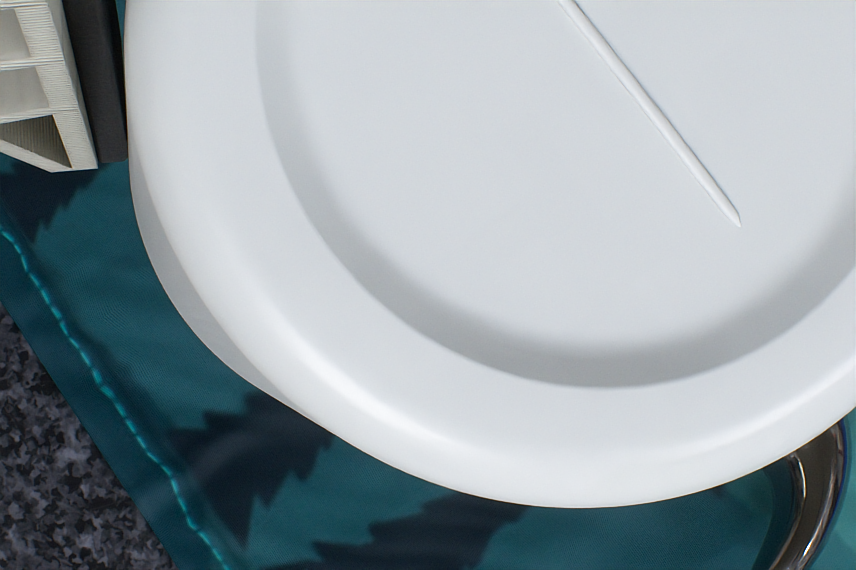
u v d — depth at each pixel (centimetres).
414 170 8.6
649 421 8.6
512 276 8.6
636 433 8.5
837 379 8.7
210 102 8.2
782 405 8.7
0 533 24.5
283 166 8.3
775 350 8.7
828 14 8.9
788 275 8.9
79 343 25.0
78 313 25.0
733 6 8.8
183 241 8.3
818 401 8.7
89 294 25.1
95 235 25.2
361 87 8.5
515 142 8.6
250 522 24.7
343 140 8.5
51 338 24.9
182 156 8.2
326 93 8.5
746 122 8.8
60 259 25.1
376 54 8.5
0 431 24.7
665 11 8.8
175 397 24.9
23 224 25.2
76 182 25.3
